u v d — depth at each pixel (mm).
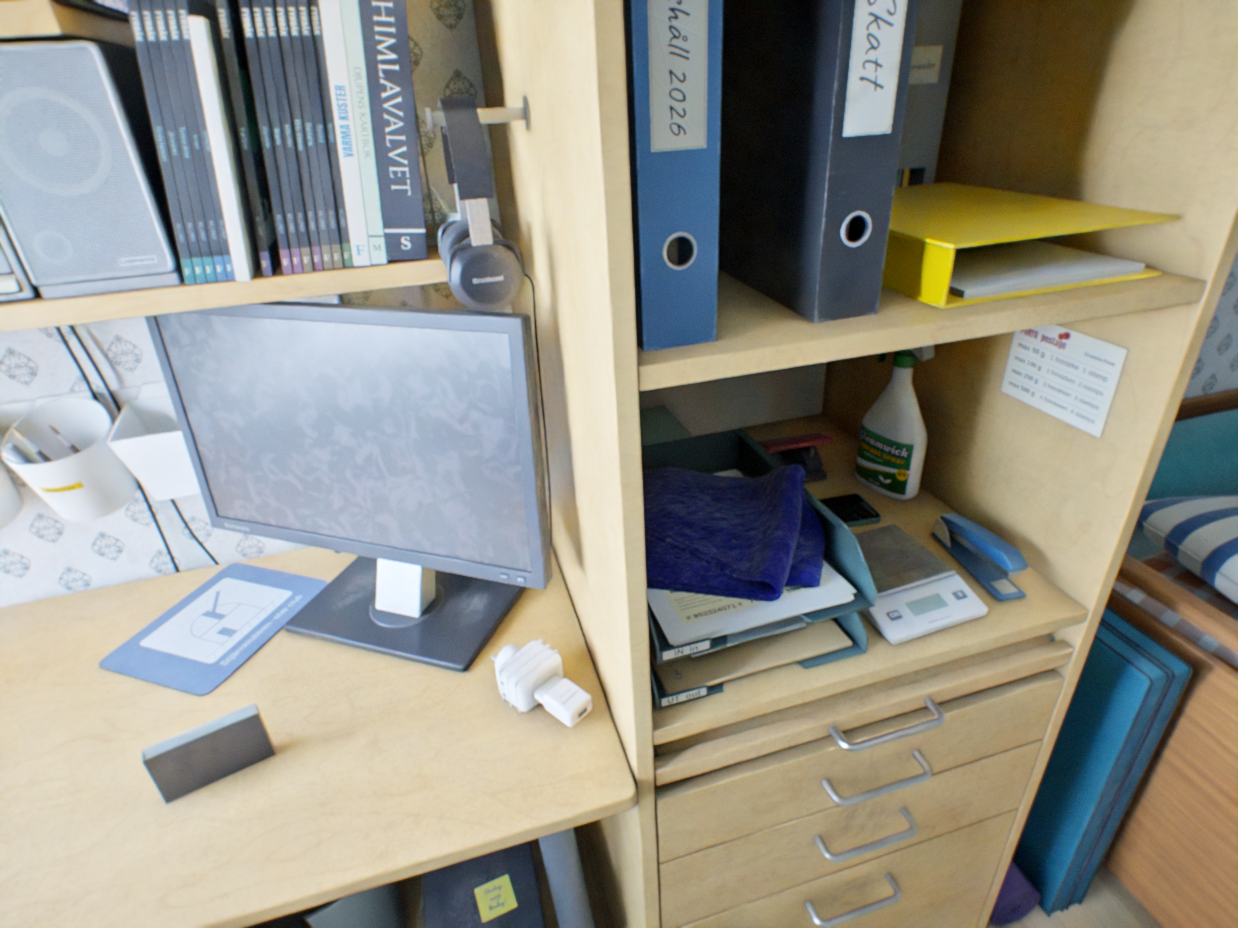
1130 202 697
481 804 707
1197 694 1022
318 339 758
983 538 876
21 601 1085
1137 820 1161
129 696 862
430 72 924
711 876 855
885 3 483
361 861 660
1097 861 1205
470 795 717
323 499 859
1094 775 1092
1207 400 1619
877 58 499
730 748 755
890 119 522
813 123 535
